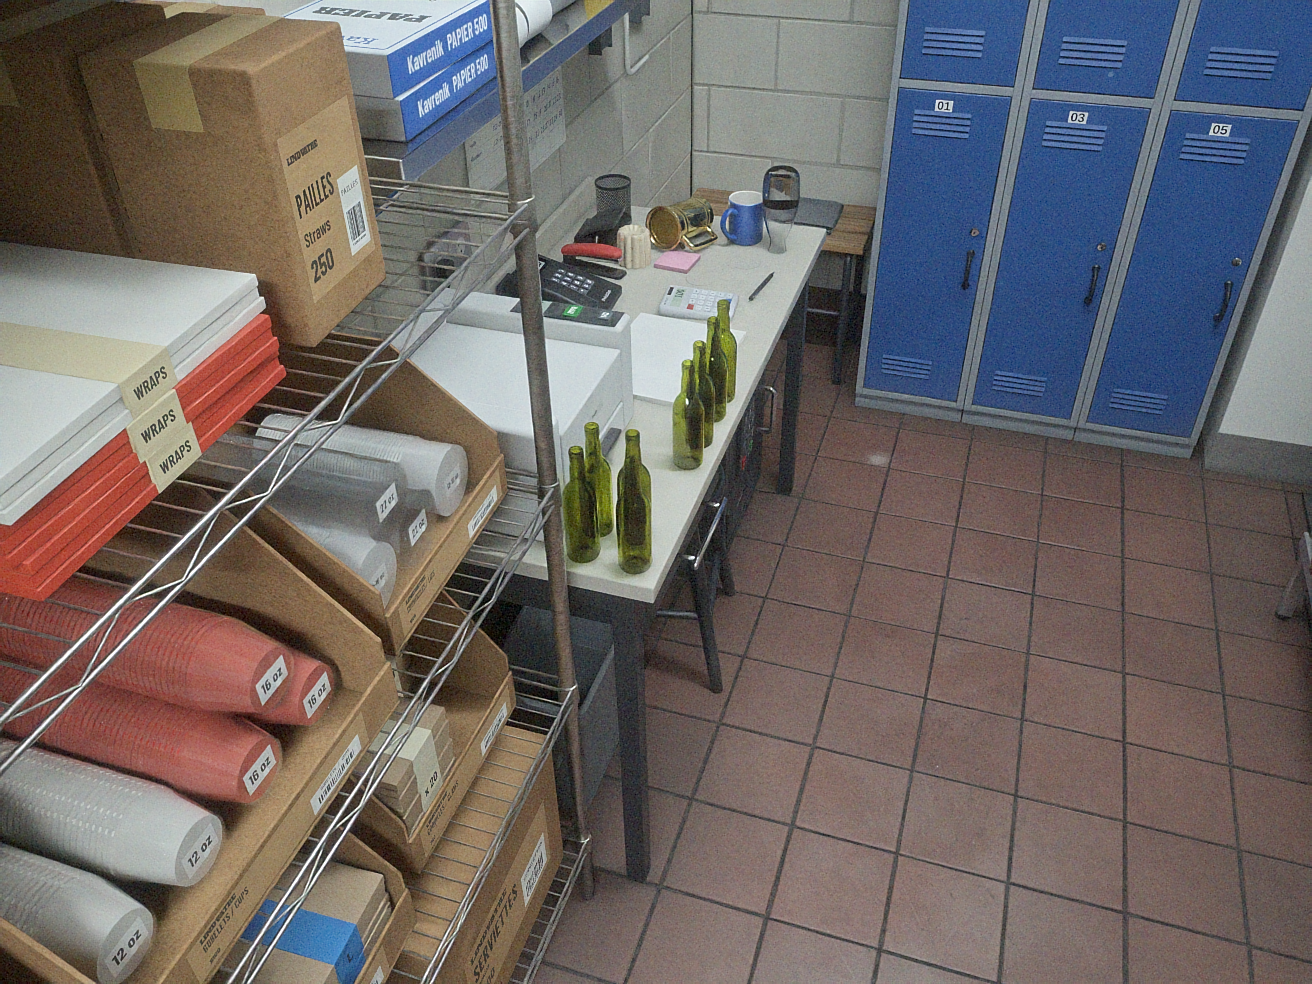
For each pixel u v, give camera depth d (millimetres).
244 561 1055
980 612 2543
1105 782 2162
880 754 2227
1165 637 2469
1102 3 2409
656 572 1567
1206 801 2123
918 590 2605
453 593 2285
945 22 2532
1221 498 2859
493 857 1439
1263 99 2420
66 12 924
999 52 2533
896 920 1939
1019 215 2740
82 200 924
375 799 1318
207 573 1087
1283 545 2708
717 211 3245
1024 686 2368
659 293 2233
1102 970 1860
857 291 3406
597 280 2212
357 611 1142
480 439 1348
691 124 3329
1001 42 2519
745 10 3067
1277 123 2439
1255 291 2775
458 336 1778
